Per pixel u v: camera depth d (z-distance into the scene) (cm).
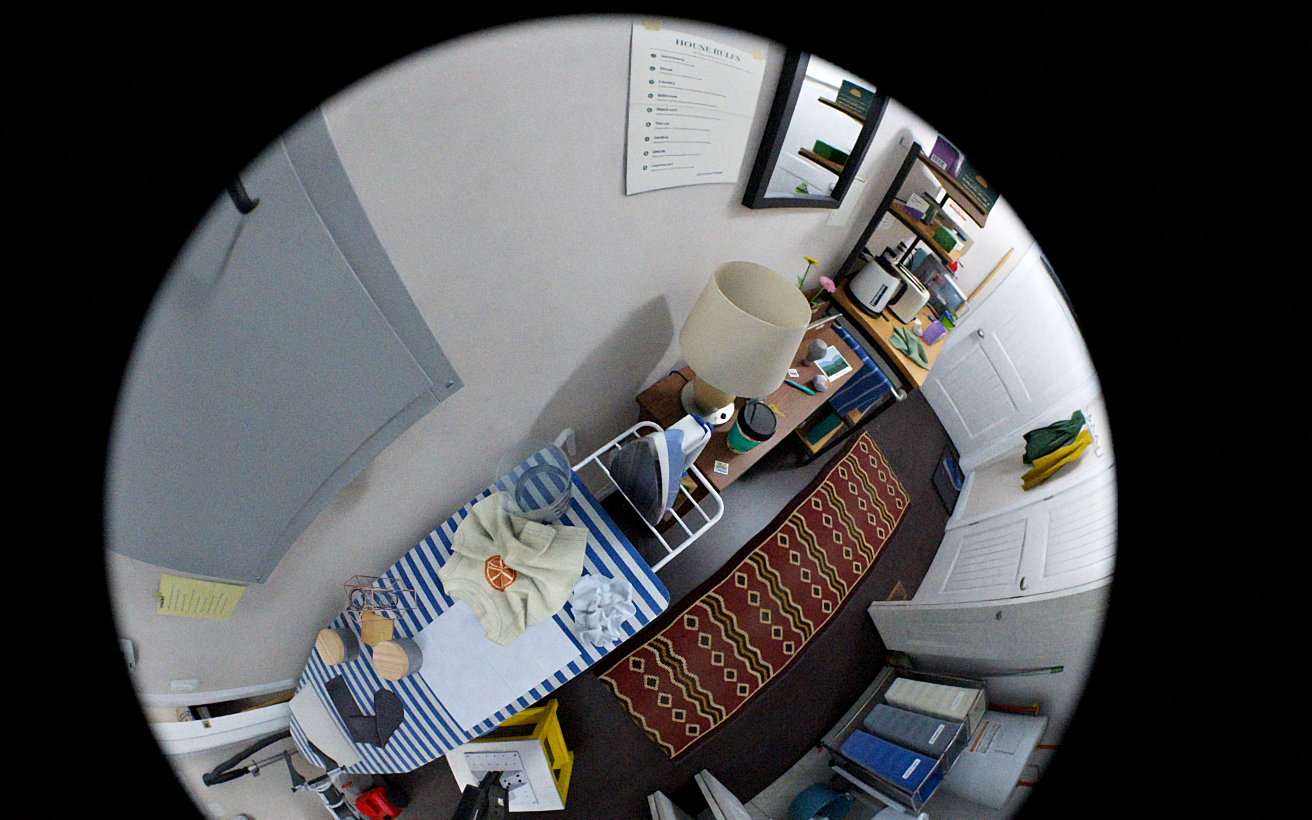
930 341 78.1
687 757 130.6
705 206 33.5
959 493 161.4
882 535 154.5
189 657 18.8
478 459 61.3
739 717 134.2
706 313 45.7
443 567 59.2
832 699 135.9
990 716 53.2
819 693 137.0
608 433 94.9
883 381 84.5
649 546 151.9
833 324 88.6
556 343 47.4
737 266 44.5
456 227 20.5
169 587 12.7
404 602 57.9
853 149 19.4
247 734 59.9
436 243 20.8
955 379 140.7
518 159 16.4
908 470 165.5
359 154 6.8
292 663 61.2
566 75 7.4
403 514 57.0
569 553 60.3
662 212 32.0
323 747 47.5
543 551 57.1
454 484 62.4
